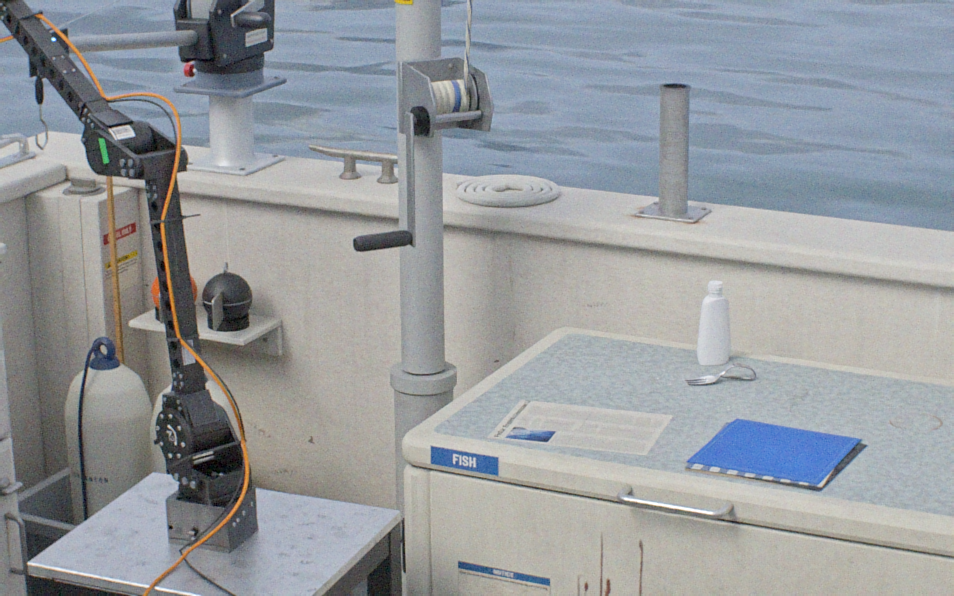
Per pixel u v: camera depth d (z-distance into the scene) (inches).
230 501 106.28
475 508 117.05
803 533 108.72
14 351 155.32
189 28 147.78
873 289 131.80
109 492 143.07
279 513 112.90
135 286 156.99
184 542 108.47
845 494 108.63
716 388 124.99
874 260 130.07
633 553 113.23
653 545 112.54
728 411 121.12
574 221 139.00
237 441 108.56
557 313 142.57
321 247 149.75
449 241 144.87
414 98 129.95
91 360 143.34
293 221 150.24
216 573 105.26
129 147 107.61
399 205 135.91
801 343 135.04
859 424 118.70
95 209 151.41
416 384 137.61
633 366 129.06
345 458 153.74
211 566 106.09
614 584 114.30
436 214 135.51
